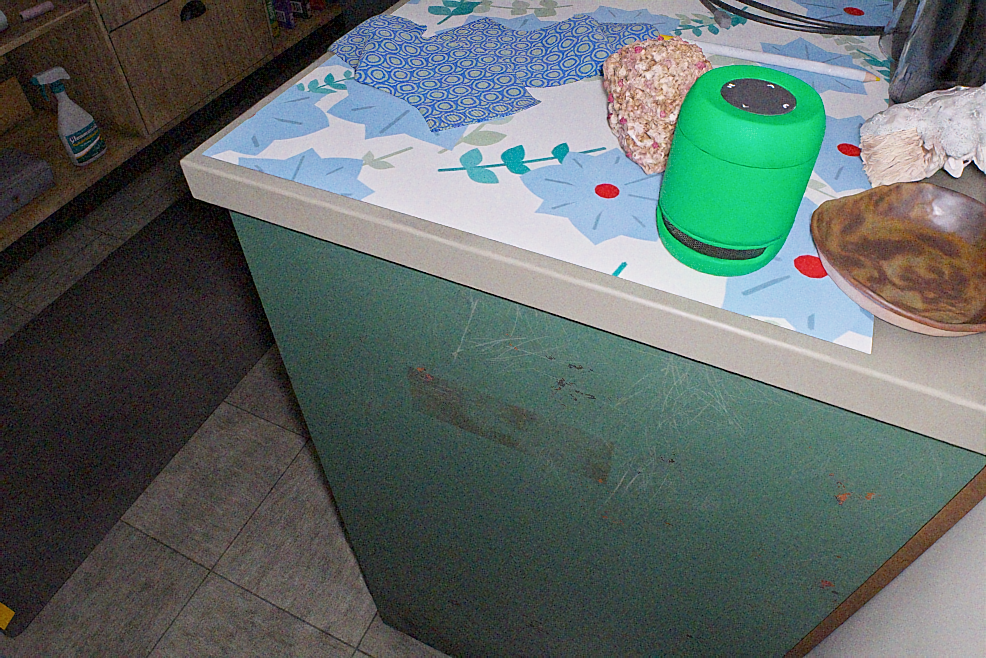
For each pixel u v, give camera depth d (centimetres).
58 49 178.0
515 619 79.5
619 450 45.9
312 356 55.6
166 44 184.9
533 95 48.3
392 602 97.8
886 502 38.0
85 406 137.7
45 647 105.5
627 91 38.4
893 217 37.5
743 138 28.8
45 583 112.2
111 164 181.0
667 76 36.3
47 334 151.6
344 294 47.2
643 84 37.3
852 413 34.5
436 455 58.3
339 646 106.7
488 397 48.4
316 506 123.9
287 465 129.8
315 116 46.5
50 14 155.8
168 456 130.6
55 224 175.9
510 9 59.1
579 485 51.4
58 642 106.2
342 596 112.4
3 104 189.4
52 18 154.0
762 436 38.7
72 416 135.9
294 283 49.1
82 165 179.6
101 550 117.4
